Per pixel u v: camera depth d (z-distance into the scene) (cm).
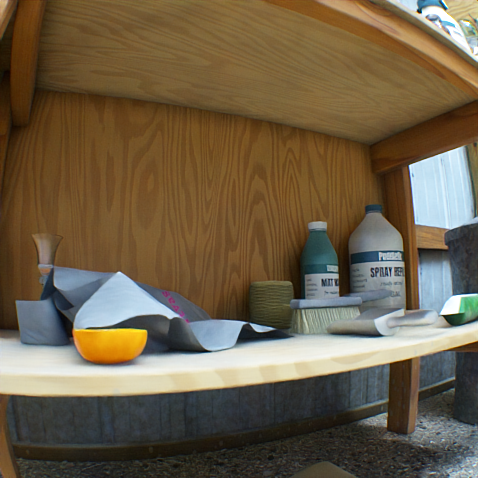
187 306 70.6
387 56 71.4
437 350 49.8
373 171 118.6
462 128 88.3
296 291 102.7
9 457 60.9
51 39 62.5
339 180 113.2
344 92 88.2
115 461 92.3
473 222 103.6
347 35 65.9
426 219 157.5
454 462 73.8
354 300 77.6
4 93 69.2
